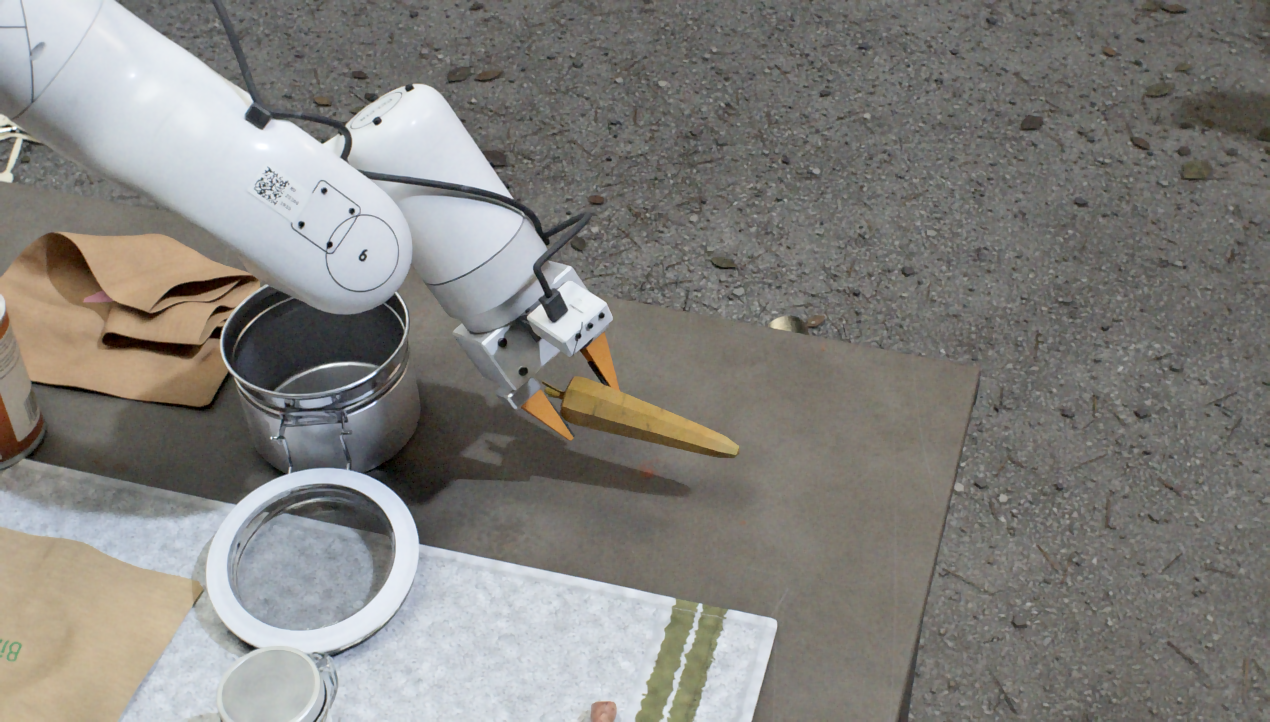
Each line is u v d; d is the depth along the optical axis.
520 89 3.041
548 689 0.958
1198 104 2.926
